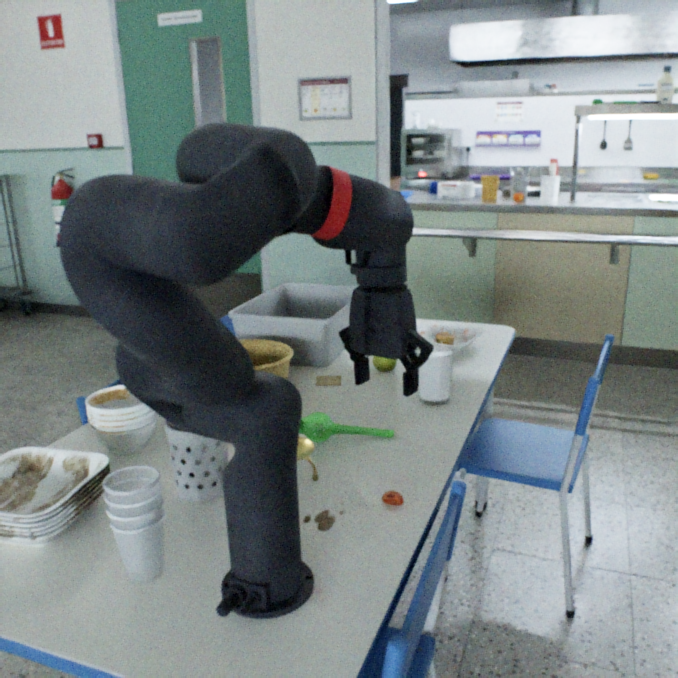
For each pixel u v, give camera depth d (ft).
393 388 5.187
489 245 11.839
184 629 2.661
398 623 5.589
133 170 14.002
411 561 3.080
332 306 6.780
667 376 11.127
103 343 13.584
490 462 5.761
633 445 8.685
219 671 2.444
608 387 10.698
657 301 11.110
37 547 3.220
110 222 1.783
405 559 3.082
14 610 2.780
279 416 2.483
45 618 2.731
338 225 2.450
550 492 7.592
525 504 7.358
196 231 1.676
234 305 14.143
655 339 11.307
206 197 1.699
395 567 3.026
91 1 13.161
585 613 5.644
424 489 3.693
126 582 2.954
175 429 3.488
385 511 3.484
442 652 5.258
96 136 13.915
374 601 2.805
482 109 19.087
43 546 3.228
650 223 10.783
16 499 3.366
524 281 11.811
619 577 6.094
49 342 13.731
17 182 15.243
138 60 13.193
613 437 8.930
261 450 2.502
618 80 27.100
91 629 2.666
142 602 2.823
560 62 27.256
